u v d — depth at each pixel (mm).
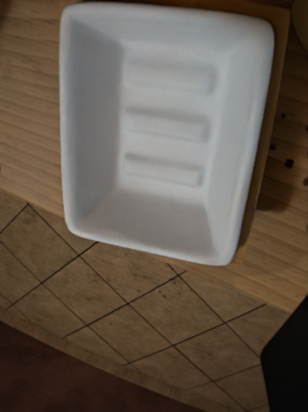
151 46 170
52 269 1749
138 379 1916
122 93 186
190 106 180
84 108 174
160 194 207
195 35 149
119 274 1647
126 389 1854
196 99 178
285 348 95
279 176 208
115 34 165
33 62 214
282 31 140
